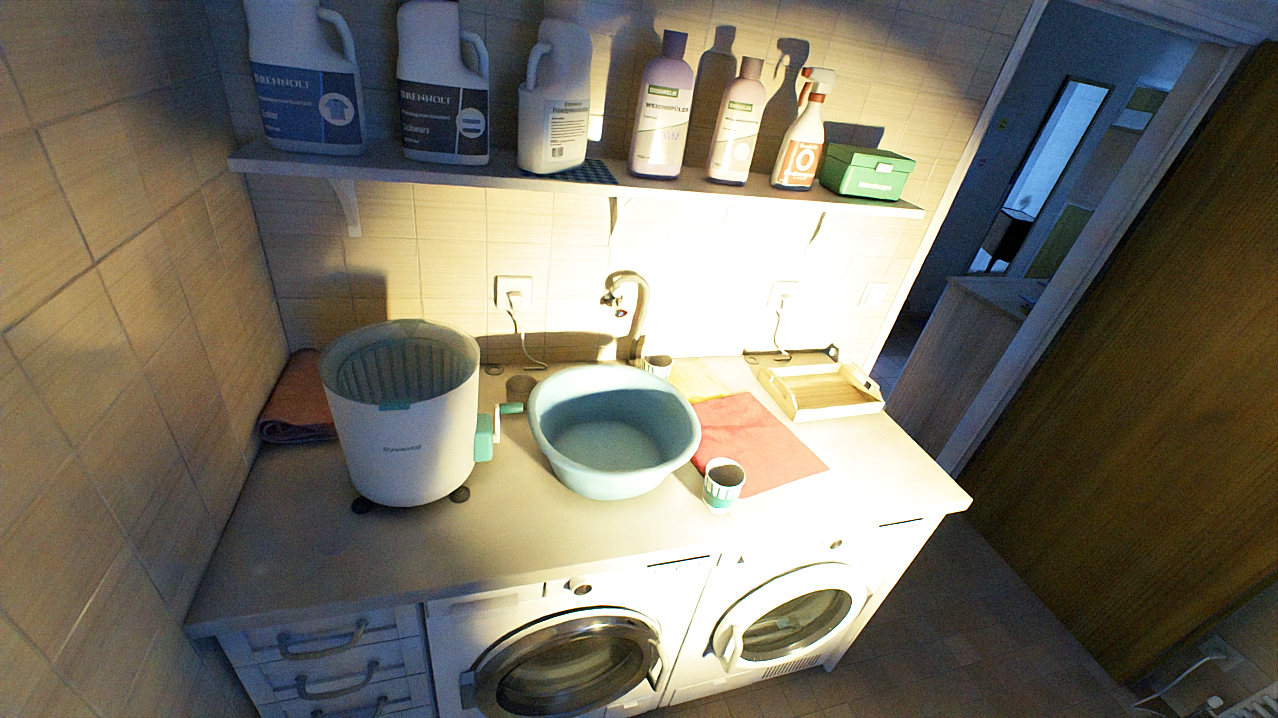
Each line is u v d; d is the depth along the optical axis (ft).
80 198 1.821
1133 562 5.746
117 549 1.962
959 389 8.329
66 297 1.747
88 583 1.806
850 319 5.408
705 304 4.764
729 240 4.447
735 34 3.528
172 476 2.342
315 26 2.529
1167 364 5.448
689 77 3.139
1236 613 5.238
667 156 3.358
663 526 3.273
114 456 1.964
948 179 4.736
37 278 1.628
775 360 5.259
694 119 3.779
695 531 3.278
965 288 8.138
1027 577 6.910
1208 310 5.123
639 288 4.466
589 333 4.584
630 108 3.610
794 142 3.588
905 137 4.359
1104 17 10.523
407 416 2.637
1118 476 5.889
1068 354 6.408
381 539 2.893
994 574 7.025
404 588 2.676
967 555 7.242
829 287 5.073
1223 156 4.999
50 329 1.676
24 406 1.567
